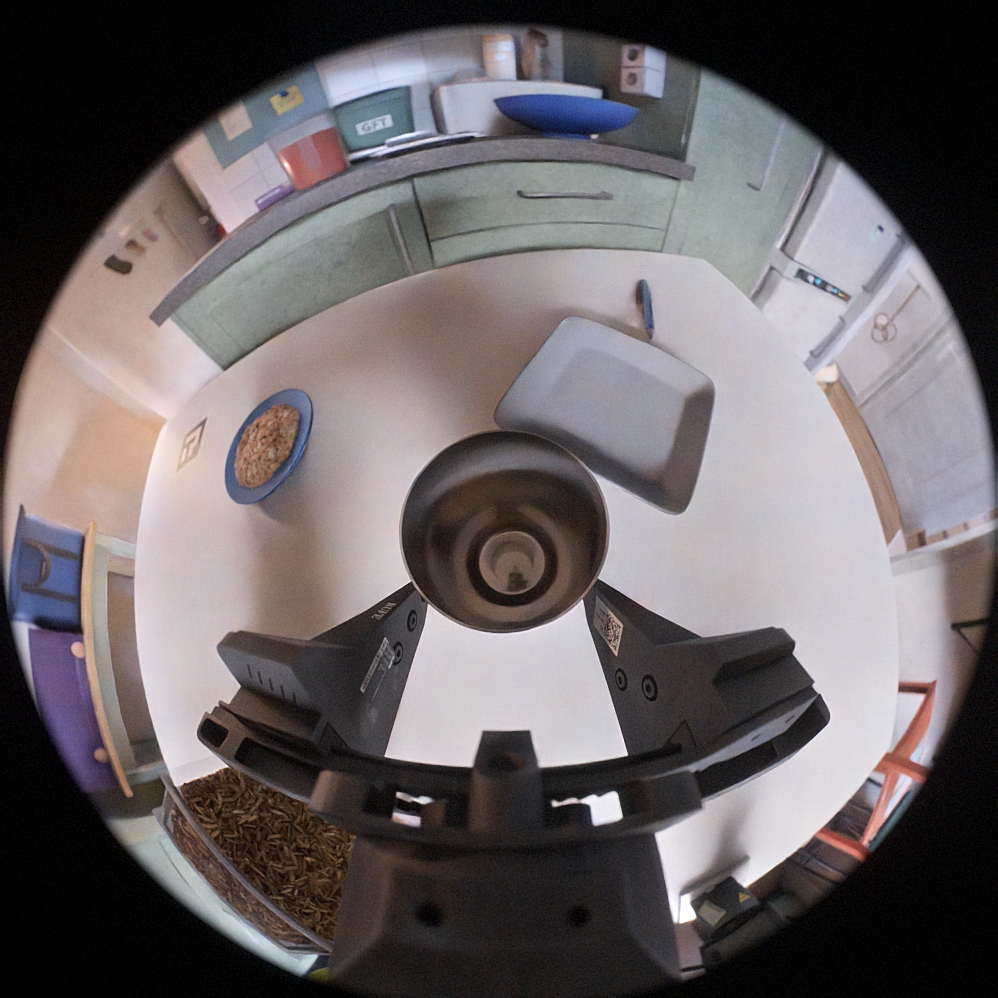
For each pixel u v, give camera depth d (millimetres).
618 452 215
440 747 172
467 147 182
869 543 171
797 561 183
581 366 241
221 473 257
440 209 302
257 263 259
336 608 205
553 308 277
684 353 251
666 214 320
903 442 633
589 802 149
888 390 646
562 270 303
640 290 286
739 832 109
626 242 402
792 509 196
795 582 178
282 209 181
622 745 162
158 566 233
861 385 885
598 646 103
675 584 192
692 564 194
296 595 210
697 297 283
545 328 267
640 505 210
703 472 213
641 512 208
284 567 217
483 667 188
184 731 167
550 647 188
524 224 361
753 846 94
